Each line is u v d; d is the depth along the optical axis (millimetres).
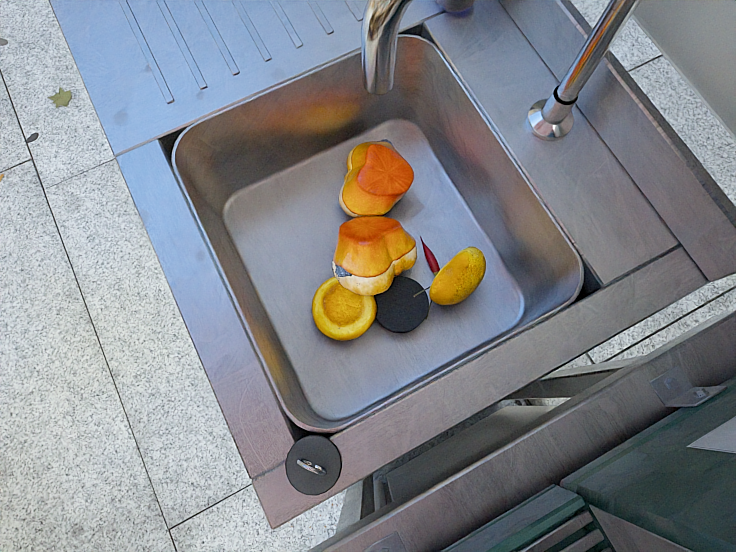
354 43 473
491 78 461
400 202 584
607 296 400
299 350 535
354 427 372
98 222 1346
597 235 416
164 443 1182
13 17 1547
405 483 896
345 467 364
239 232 574
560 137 438
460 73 462
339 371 528
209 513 1138
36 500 1147
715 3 312
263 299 551
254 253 567
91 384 1222
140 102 455
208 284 405
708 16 320
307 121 530
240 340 392
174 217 422
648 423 372
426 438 370
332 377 526
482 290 553
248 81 461
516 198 462
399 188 534
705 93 347
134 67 466
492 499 358
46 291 1291
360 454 367
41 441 1185
